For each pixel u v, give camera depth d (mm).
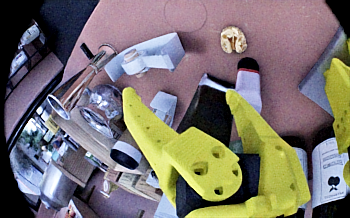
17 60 1030
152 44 202
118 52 232
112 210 788
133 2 160
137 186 470
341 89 82
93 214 740
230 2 133
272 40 147
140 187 458
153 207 646
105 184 699
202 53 193
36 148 6334
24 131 5795
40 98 1698
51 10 1149
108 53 221
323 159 164
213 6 143
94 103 263
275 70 173
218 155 62
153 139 74
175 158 56
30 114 1586
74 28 1335
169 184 82
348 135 66
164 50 150
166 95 247
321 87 146
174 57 167
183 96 263
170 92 265
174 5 154
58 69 1846
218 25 158
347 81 72
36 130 6523
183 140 63
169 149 59
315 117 195
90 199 1036
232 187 52
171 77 240
